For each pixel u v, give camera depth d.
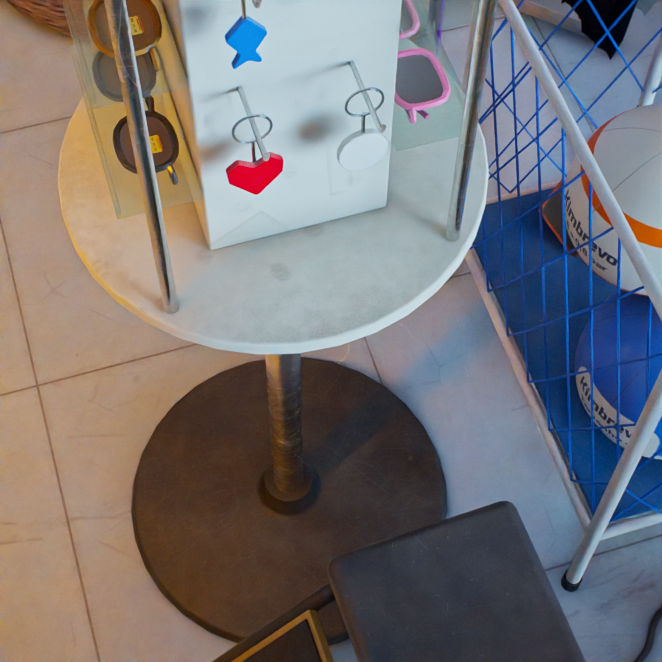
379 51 0.915
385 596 1.259
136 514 1.683
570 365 1.630
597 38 1.866
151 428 1.770
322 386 1.776
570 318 1.665
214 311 1.029
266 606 1.619
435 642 1.237
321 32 0.881
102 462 1.744
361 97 0.952
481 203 1.085
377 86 0.947
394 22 0.895
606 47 1.850
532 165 2.001
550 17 2.117
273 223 1.051
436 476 1.713
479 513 1.305
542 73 1.299
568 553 1.684
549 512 1.713
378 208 1.081
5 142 2.015
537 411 1.604
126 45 0.770
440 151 1.112
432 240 1.065
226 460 1.714
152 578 1.655
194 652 1.615
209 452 1.721
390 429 1.744
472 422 1.778
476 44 0.870
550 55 2.114
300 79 0.915
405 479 1.707
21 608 1.641
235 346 1.020
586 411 1.521
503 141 2.024
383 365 1.822
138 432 1.767
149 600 1.648
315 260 1.055
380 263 1.054
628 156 1.333
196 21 0.837
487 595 1.261
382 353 1.832
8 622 1.632
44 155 2.003
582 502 1.544
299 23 0.867
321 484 1.693
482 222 1.628
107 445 1.756
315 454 1.716
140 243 1.061
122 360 1.823
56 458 1.746
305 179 1.015
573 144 1.259
